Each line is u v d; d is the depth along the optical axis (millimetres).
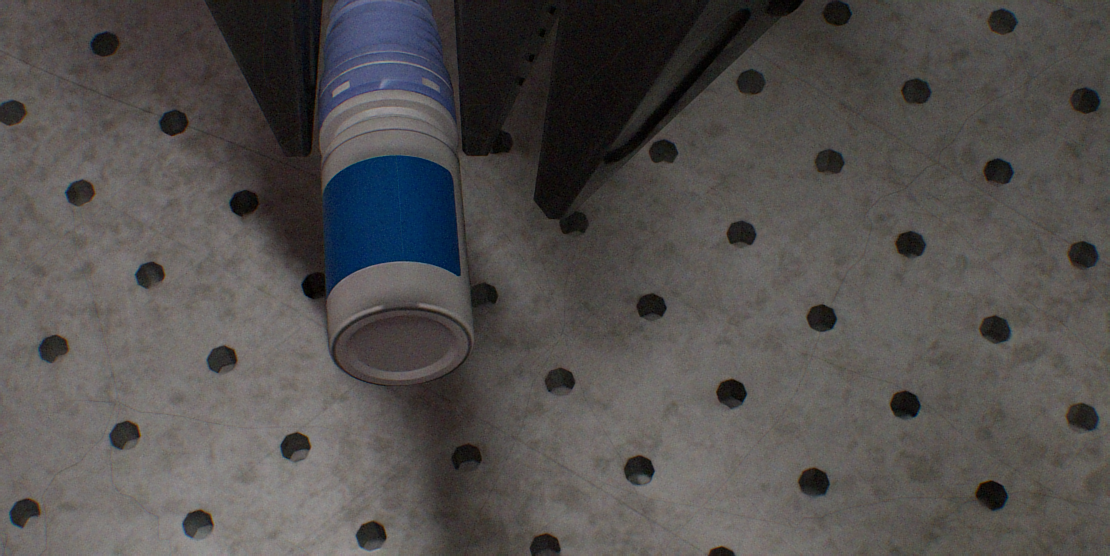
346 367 405
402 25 431
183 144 542
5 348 526
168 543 509
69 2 556
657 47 271
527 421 515
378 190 406
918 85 543
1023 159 532
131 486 513
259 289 528
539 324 523
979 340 517
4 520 512
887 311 521
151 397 520
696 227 529
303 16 430
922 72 540
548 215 293
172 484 513
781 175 533
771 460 510
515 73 420
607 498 508
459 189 417
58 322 527
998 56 541
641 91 276
